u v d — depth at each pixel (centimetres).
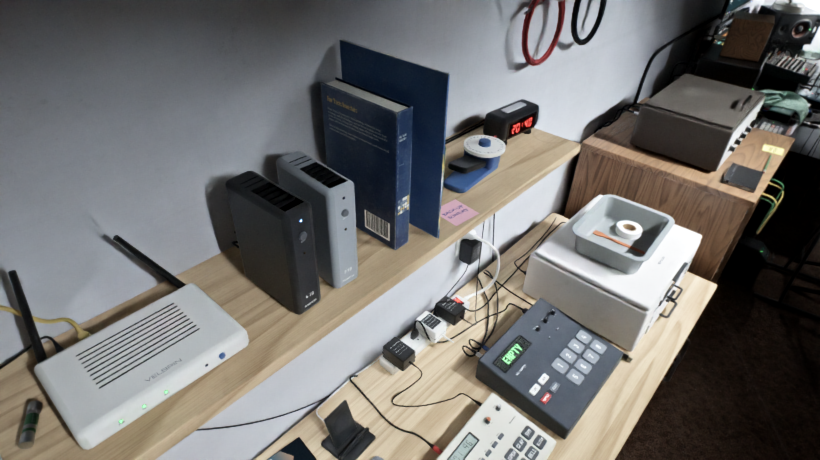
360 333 122.4
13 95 51.3
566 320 134.4
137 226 67.4
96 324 66.8
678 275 135.1
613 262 134.3
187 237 74.0
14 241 57.0
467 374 127.3
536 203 174.9
